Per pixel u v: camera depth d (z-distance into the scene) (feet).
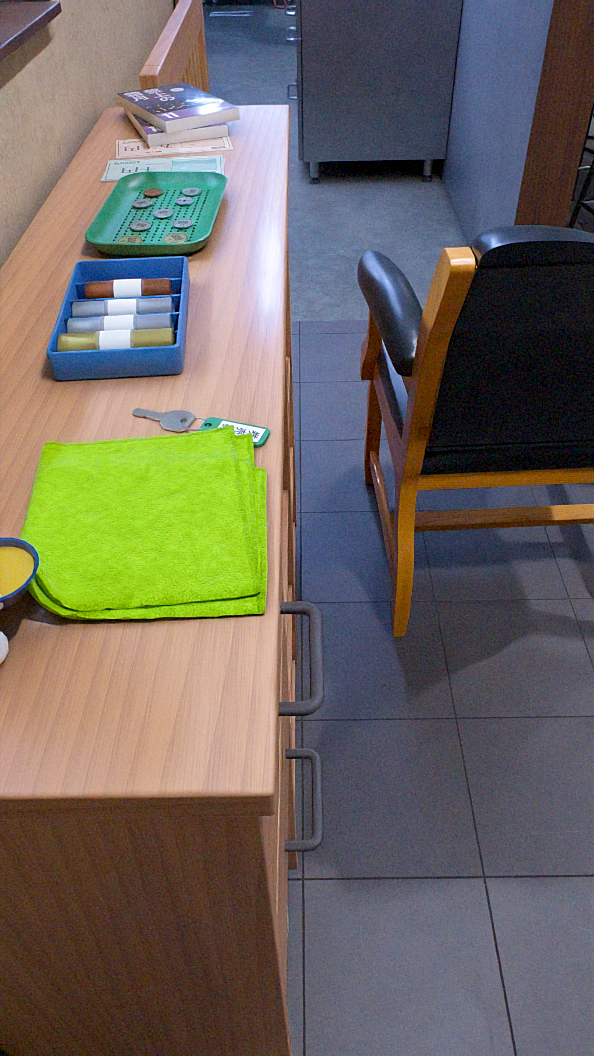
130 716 1.213
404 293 4.190
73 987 1.843
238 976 1.789
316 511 6.179
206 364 1.993
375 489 5.895
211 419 1.793
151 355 1.907
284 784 2.235
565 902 3.933
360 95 10.741
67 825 1.219
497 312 3.302
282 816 2.046
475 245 2.996
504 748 4.586
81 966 1.729
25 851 1.288
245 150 3.271
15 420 1.821
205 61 6.270
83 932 1.571
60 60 3.224
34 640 1.330
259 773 1.137
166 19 5.814
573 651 5.106
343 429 6.998
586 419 4.032
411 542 4.721
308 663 5.071
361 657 5.099
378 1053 3.467
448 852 4.132
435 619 5.329
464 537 5.927
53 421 1.815
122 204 2.785
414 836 4.200
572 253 2.928
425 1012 3.582
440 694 4.874
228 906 1.473
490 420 3.999
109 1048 2.285
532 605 5.408
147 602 1.352
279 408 1.839
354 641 5.199
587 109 6.805
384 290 4.237
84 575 1.399
